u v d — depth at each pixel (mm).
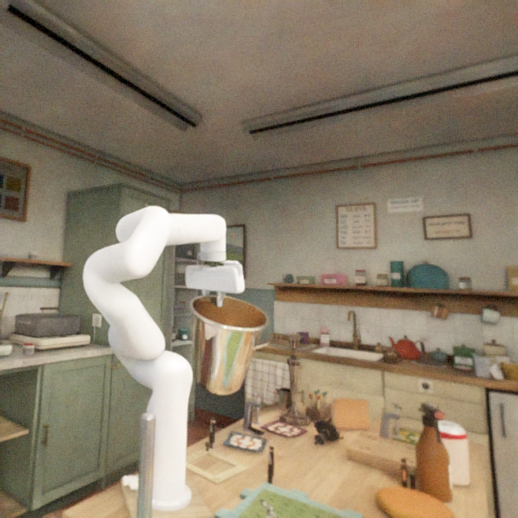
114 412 2587
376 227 3162
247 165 3713
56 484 2212
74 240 3050
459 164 2884
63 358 2277
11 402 2300
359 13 1635
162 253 3122
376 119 2606
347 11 1627
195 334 1074
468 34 1729
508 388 2103
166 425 872
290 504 874
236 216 3988
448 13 1608
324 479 1036
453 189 2884
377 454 1134
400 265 2882
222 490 953
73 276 2991
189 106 2559
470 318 2704
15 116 2862
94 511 838
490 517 2080
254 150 3304
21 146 2896
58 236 3106
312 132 2871
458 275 2789
